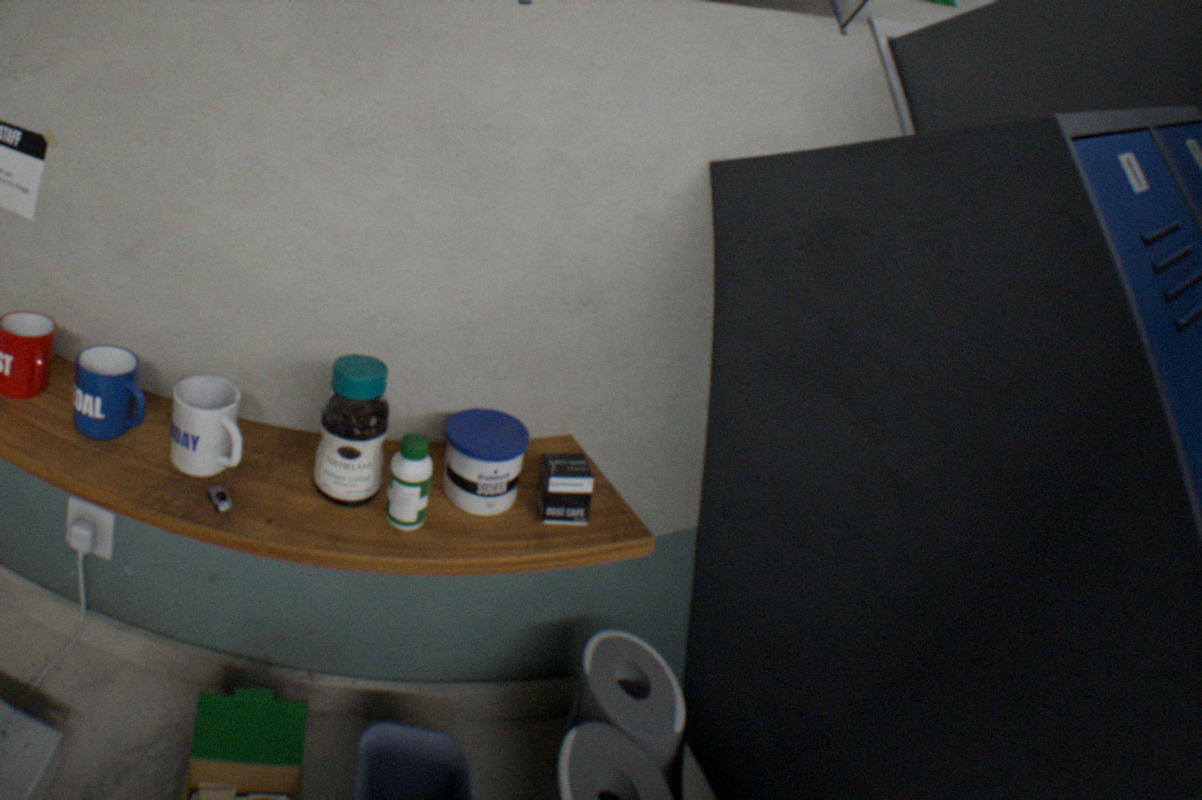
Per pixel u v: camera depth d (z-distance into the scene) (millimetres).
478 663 202
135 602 233
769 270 342
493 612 238
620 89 577
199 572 266
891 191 219
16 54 609
